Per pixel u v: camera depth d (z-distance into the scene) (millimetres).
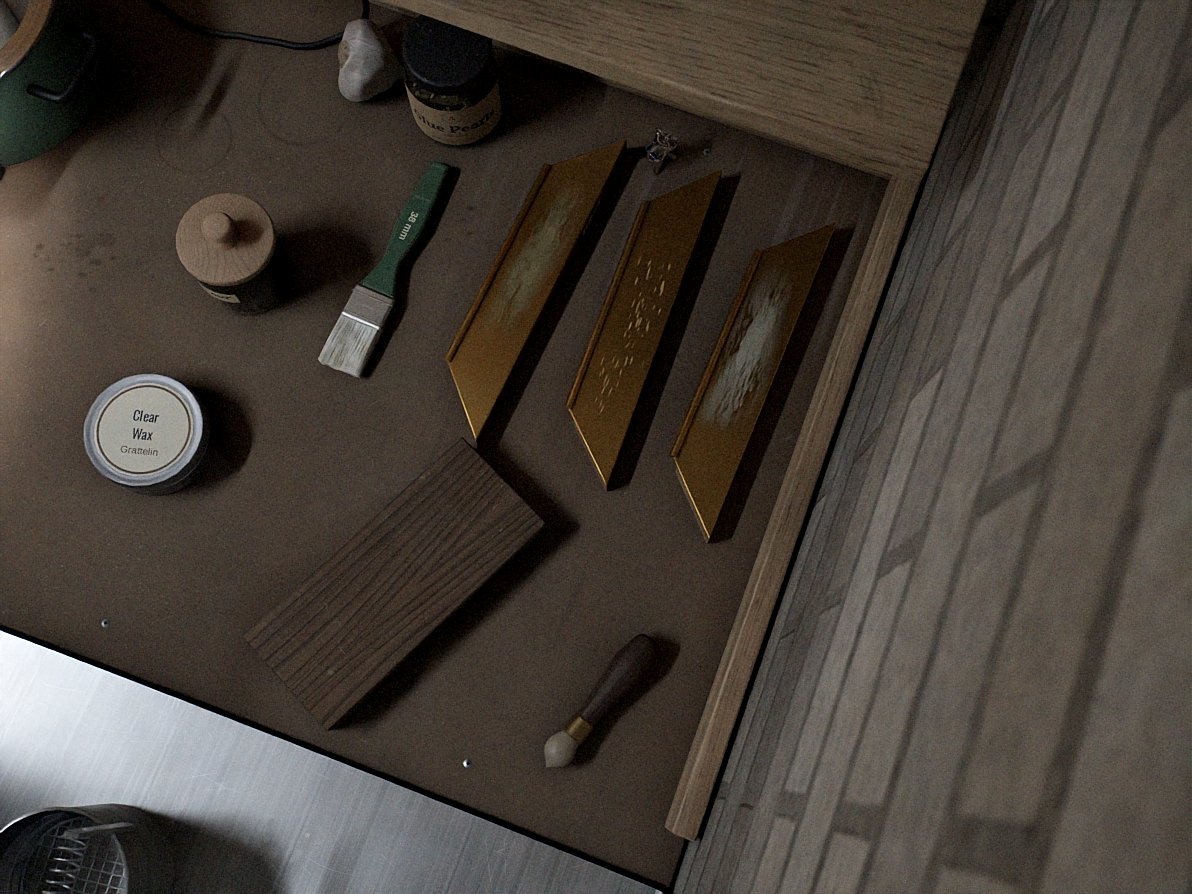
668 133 1143
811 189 1129
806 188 1130
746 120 752
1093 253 417
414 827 983
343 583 1006
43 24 1024
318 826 983
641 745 1009
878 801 433
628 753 1007
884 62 748
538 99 1151
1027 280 503
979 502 444
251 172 1132
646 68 747
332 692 985
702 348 1092
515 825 998
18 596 1038
